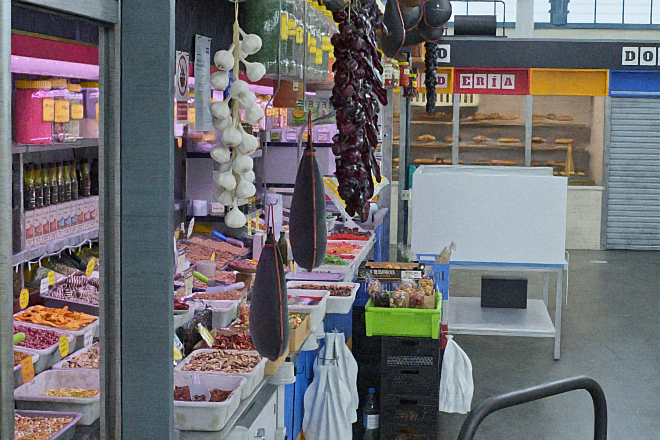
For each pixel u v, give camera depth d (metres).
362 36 3.389
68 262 5.631
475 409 2.292
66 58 3.472
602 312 10.867
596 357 8.850
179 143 7.021
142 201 2.825
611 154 15.791
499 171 10.070
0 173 1.730
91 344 4.345
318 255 3.817
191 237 7.111
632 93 15.679
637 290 12.259
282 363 4.887
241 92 2.860
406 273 7.120
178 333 4.621
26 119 4.031
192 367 4.208
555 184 8.560
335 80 3.378
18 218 4.592
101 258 2.852
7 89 1.721
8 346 1.755
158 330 2.850
